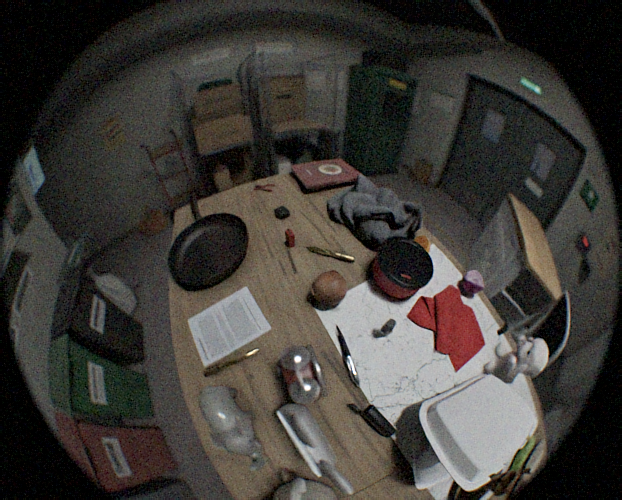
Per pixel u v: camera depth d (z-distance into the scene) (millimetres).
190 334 341
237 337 348
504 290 705
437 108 1738
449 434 123
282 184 717
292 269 459
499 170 1443
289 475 170
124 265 1526
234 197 666
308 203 631
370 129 1981
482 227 2038
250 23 697
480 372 262
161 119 1178
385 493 121
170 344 1074
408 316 372
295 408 208
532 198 1067
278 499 103
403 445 197
